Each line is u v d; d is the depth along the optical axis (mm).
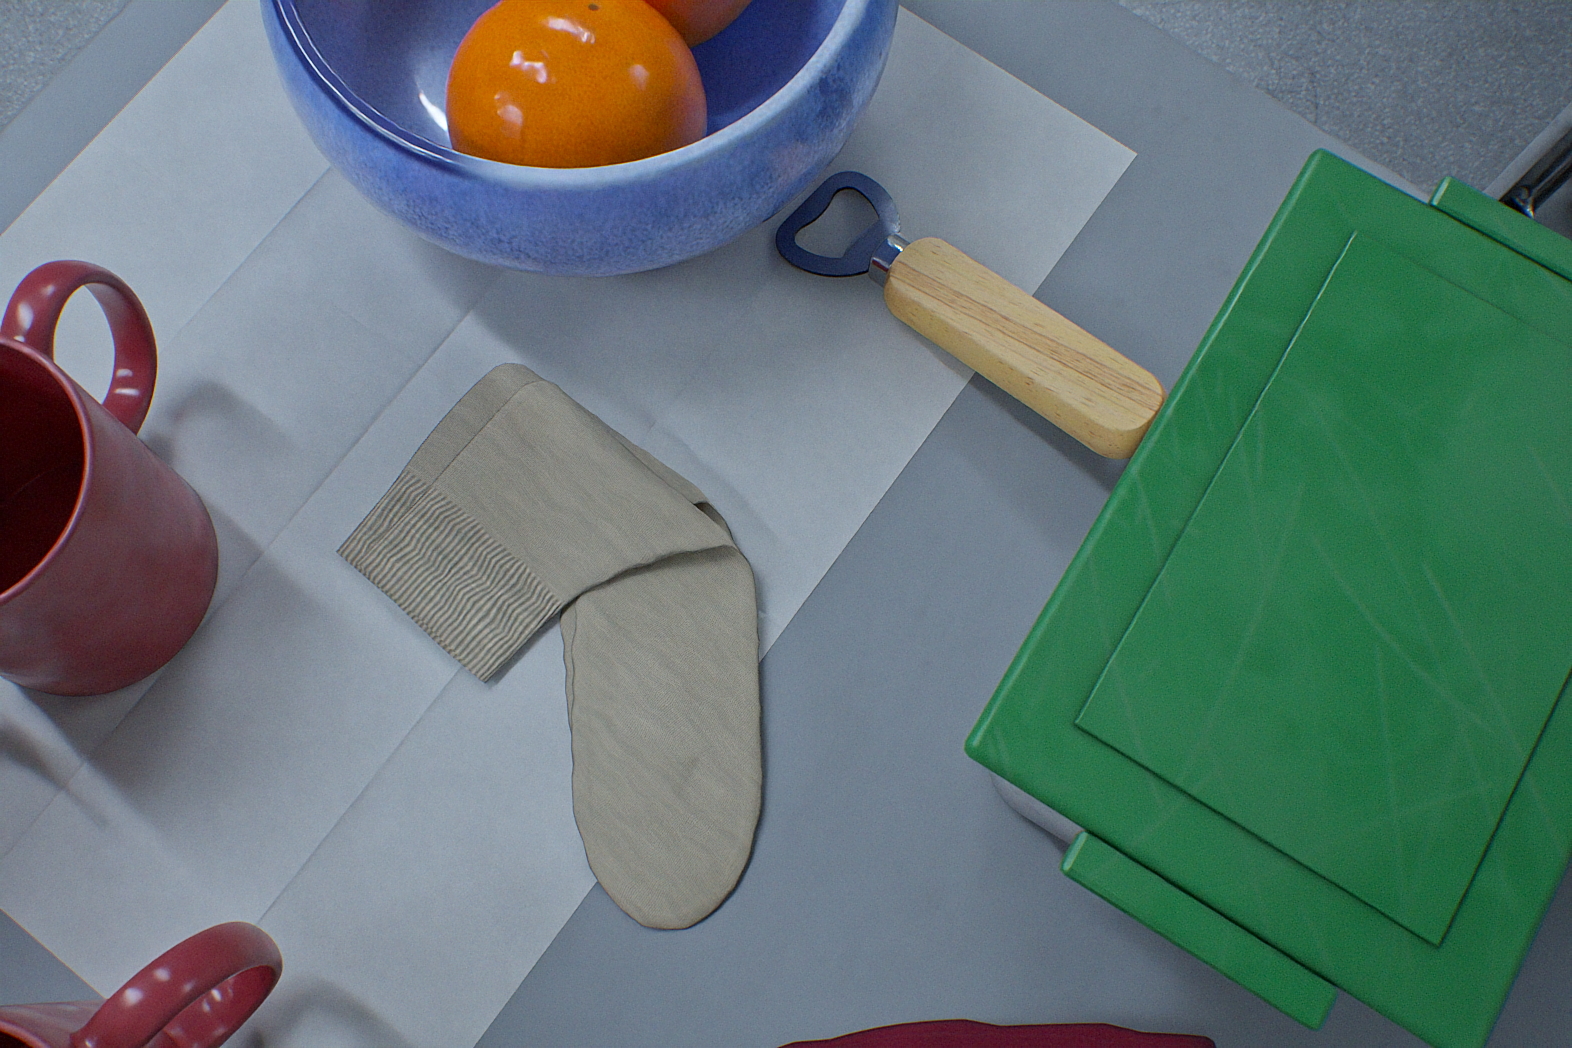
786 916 436
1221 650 359
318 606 461
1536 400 377
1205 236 498
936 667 457
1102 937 435
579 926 435
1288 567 364
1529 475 371
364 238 496
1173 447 375
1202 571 364
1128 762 352
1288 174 504
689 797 441
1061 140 507
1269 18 1567
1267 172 505
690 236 427
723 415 479
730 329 487
